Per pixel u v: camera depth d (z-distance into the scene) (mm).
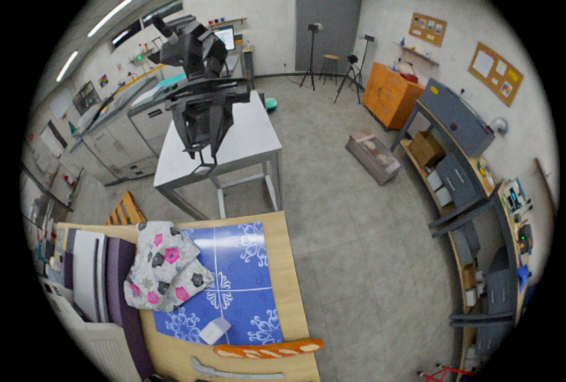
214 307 243
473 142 597
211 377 115
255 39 2205
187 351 153
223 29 852
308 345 190
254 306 255
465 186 726
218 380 114
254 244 336
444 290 752
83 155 710
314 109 2200
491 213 625
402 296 839
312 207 1333
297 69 2886
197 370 118
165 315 200
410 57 1334
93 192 1260
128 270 219
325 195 1399
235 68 1013
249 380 130
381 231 1195
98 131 673
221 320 216
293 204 1347
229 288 274
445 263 919
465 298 487
